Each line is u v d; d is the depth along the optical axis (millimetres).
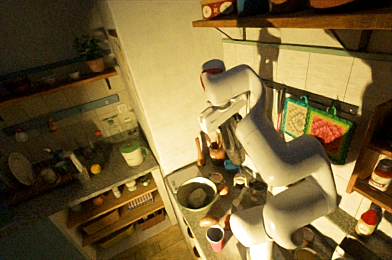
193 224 1082
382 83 565
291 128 886
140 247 1928
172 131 1310
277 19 557
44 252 1481
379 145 550
